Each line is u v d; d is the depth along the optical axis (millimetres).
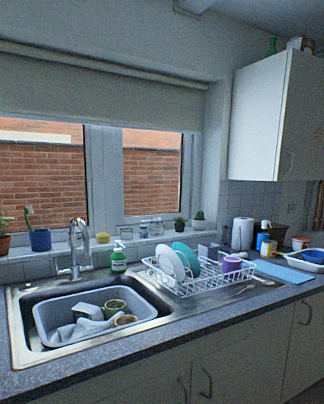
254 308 871
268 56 1260
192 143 1550
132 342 693
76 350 655
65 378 575
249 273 1169
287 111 1171
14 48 970
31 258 1064
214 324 780
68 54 1093
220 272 1193
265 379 1072
